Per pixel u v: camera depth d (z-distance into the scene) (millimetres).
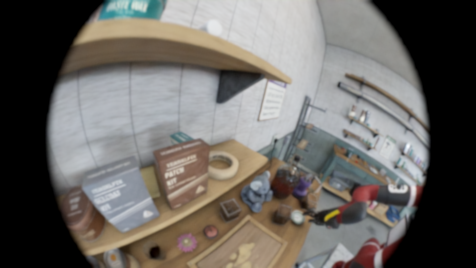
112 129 182
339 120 1838
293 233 487
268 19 363
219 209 583
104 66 111
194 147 196
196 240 400
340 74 1575
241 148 492
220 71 352
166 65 225
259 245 414
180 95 294
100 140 160
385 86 934
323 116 2054
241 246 403
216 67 303
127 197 116
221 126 474
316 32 895
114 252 135
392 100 857
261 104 624
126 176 110
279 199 709
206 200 251
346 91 1595
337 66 1560
